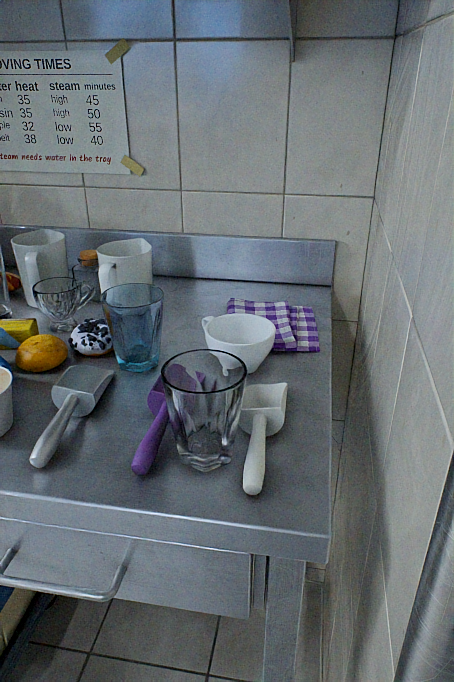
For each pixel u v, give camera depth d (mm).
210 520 502
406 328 528
